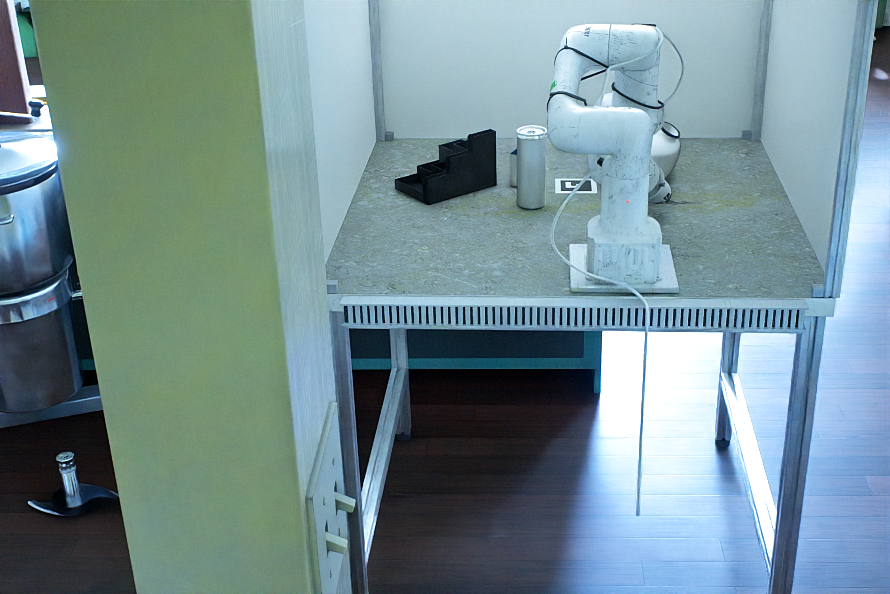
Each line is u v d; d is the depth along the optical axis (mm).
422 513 2811
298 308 723
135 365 691
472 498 2859
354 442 2195
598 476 2925
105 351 688
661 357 3450
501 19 2638
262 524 737
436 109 2742
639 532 2722
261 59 620
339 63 2275
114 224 652
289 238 695
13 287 2724
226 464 719
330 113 2186
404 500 2860
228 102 618
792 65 2343
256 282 664
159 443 715
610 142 1951
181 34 604
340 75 2287
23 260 2712
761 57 2609
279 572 753
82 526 2806
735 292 2000
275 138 655
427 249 2199
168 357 688
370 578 2605
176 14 599
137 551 752
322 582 777
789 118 2367
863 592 2516
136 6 599
